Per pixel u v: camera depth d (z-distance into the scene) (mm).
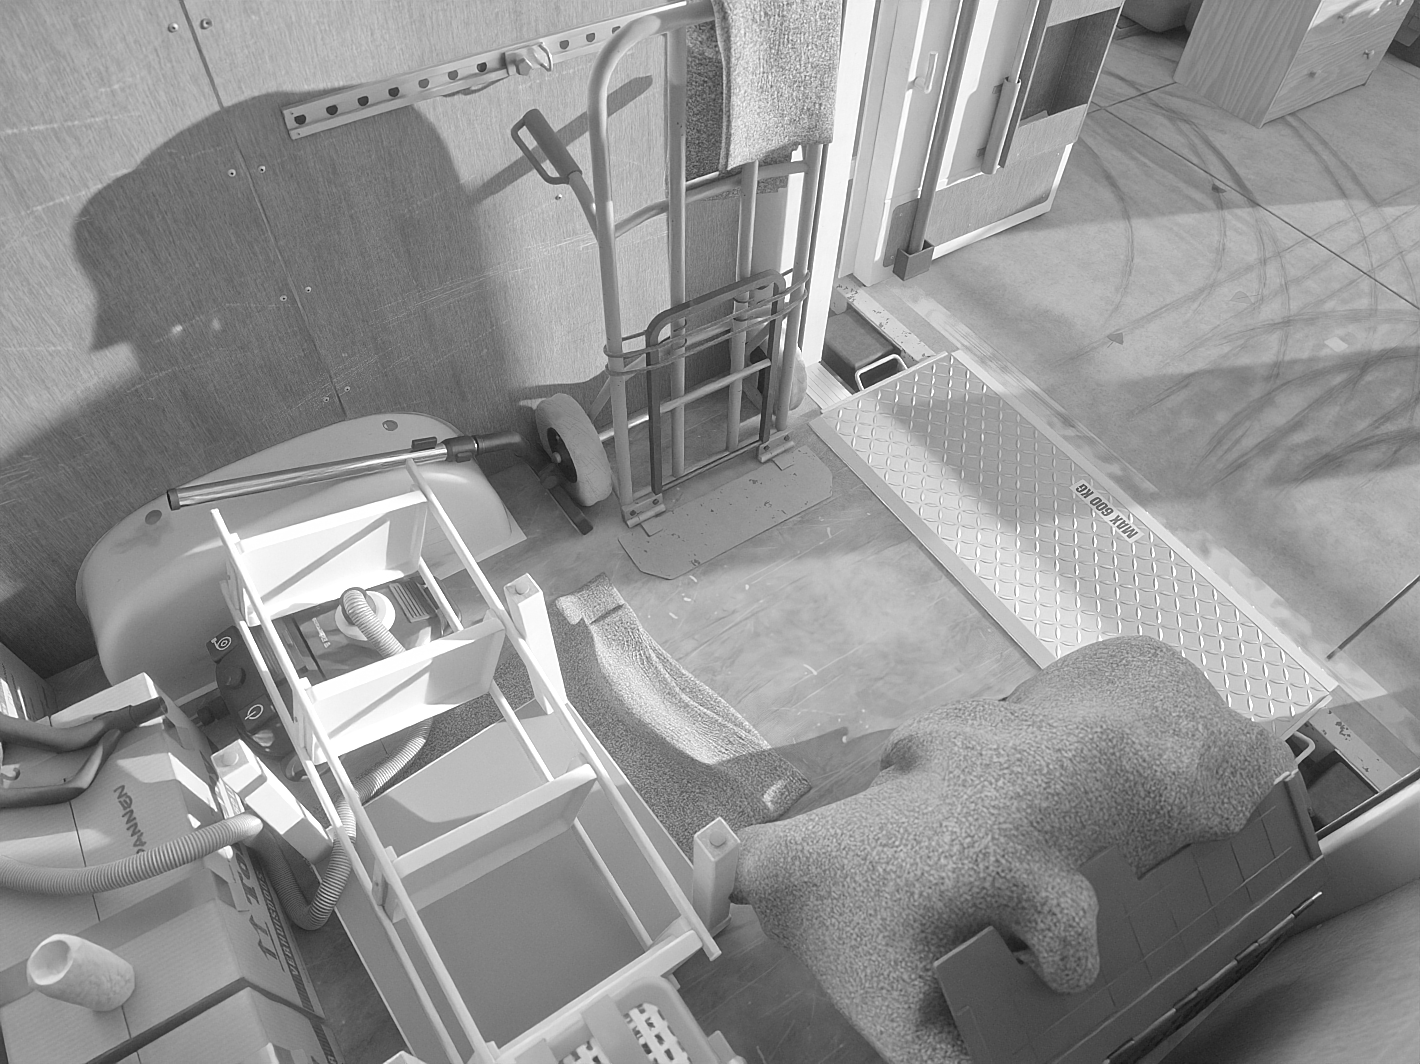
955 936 1097
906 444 2282
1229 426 2370
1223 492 2233
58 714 1415
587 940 1529
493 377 1979
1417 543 2157
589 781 1466
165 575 1618
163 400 1572
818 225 2064
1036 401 2398
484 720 1808
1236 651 1953
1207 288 2716
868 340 2530
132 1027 1156
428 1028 1439
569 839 1630
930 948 1102
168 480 1688
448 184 1603
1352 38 3230
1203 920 1158
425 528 1893
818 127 1502
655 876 1597
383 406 1863
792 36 1364
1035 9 2146
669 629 1956
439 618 1782
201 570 1636
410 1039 1428
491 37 1456
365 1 1305
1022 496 2194
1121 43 3676
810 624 1974
